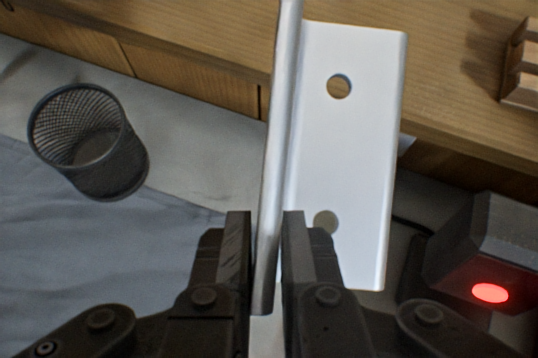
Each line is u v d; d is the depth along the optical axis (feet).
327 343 0.257
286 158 0.360
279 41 0.353
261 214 0.352
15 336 1.384
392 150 0.487
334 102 0.483
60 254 1.466
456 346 0.256
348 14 1.162
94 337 0.261
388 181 0.486
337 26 0.484
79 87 1.316
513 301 1.143
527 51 1.031
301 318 0.277
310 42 0.482
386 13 1.165
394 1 1.178
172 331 0.266
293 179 0.480
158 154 1.588
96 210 1.515
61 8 1.177
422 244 1.462
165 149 1.594
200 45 1.125
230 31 1.137
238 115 1.642
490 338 0.261
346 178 0.483
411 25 1.155
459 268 1.094
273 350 1.393
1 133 1.599
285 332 0.333
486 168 1.390
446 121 1.072
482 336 0.263
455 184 1.570
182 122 1.628
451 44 1.140
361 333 0.265
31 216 1.503
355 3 1.173
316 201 0.482
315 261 0.363
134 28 1.146
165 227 1.502
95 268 1.454
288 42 0.354
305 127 0.482
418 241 1.465
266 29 1.141
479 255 1.011
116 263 1.461
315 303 0.290
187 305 0.288
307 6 1.166
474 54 1.132
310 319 0.276
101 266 1.457
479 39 1.147
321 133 0.483
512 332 1.426
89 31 1.473
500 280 1.075
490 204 1.027
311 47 0.482
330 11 1.163
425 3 1.178
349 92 0.493
